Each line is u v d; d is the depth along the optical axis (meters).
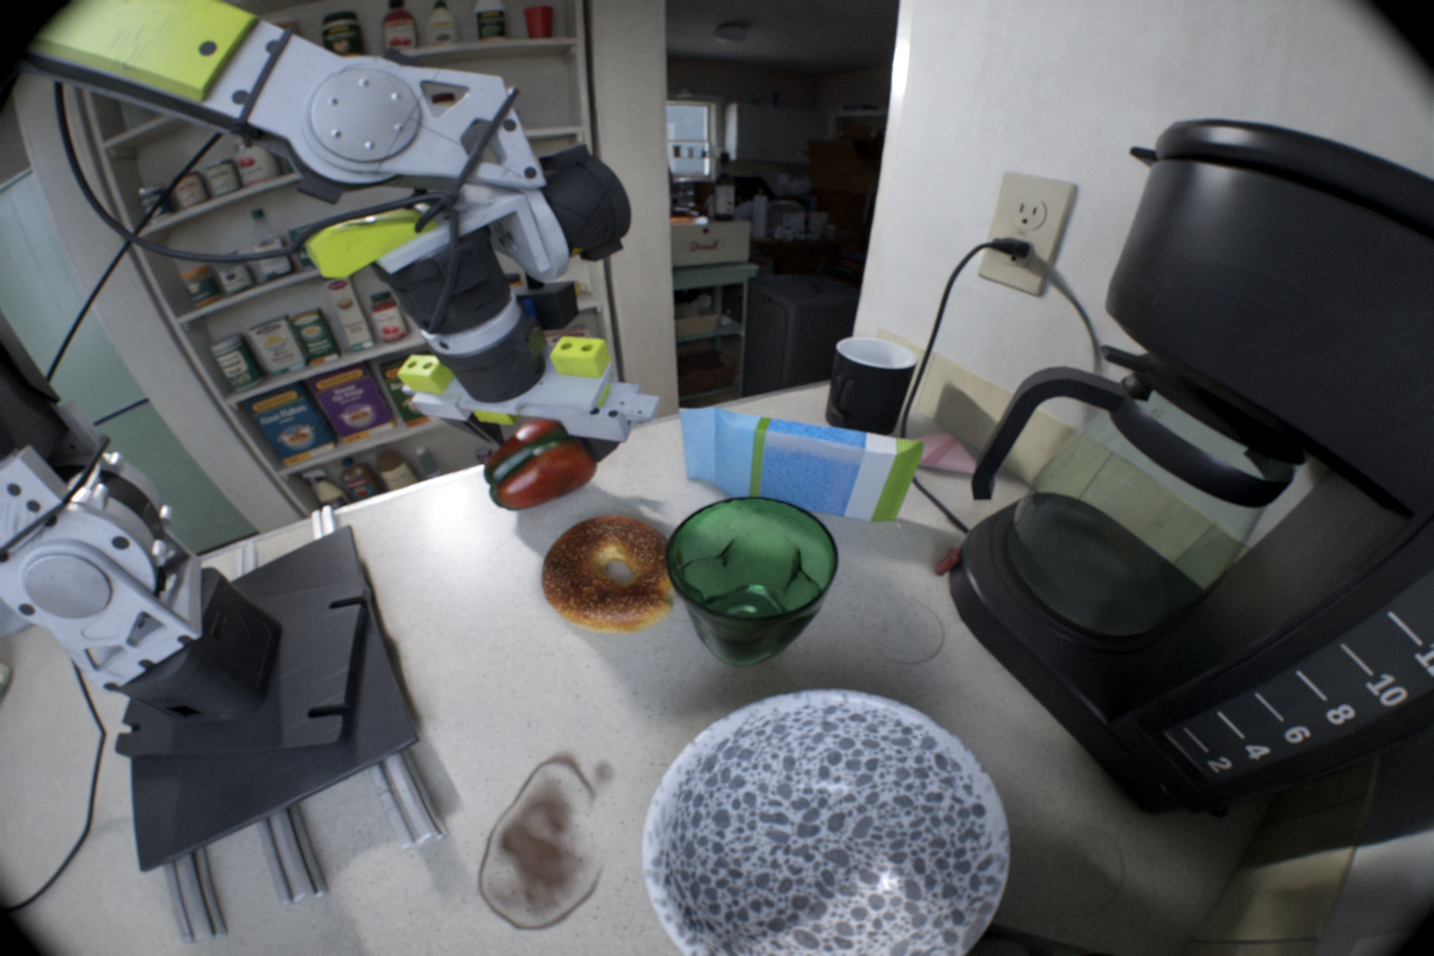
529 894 0.155
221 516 1.216
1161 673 0.180
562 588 0.279
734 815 0.189
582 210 0.202
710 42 3.017
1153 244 0.118
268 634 0.210
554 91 0.928
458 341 0.211
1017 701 0.237
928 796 0.178
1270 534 0.189
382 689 0.213
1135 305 0.133
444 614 0.286
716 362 2.198
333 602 0.247
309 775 0.165
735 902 0.150
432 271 0.168
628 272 1.321
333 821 0.165
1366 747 0.062
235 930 0.096
